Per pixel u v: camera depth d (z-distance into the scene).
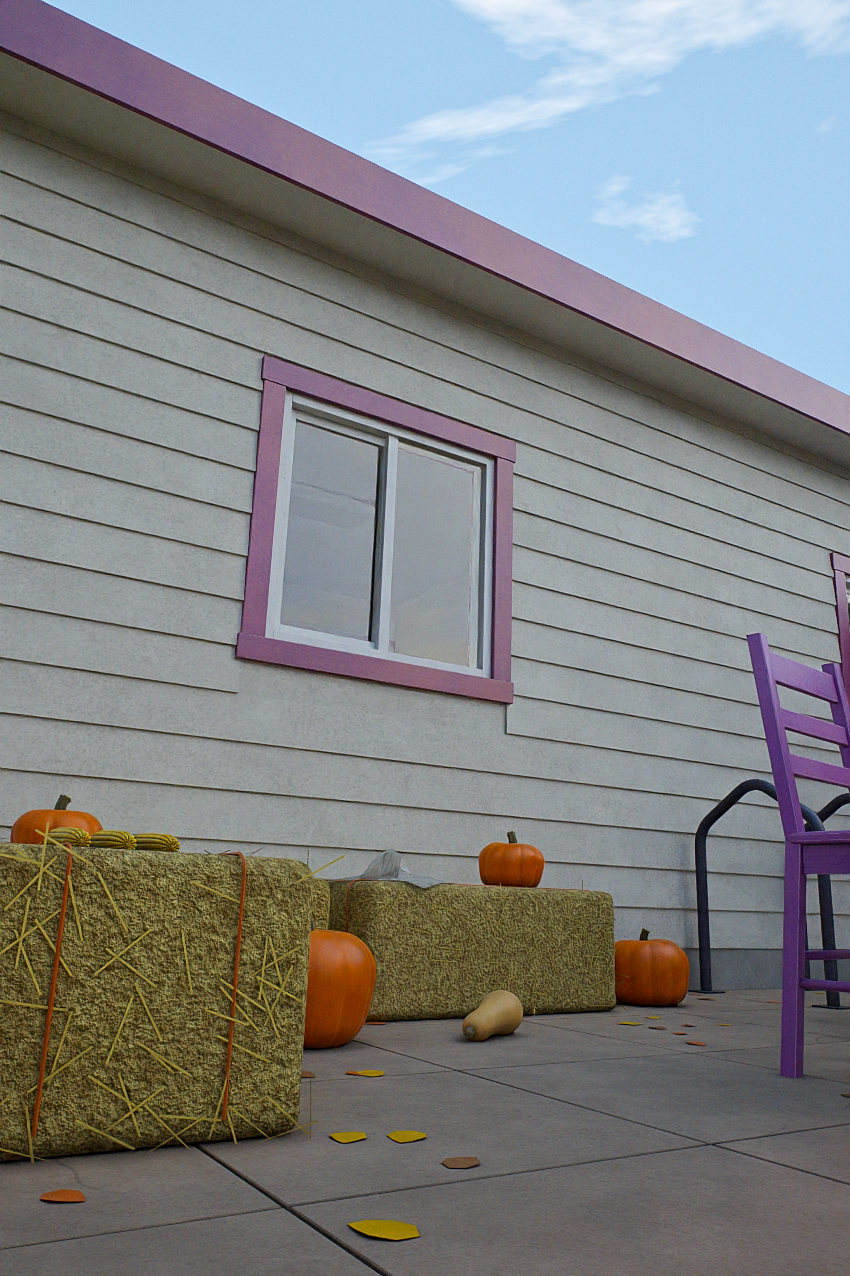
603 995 2.829
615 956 3.090
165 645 2.857
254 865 1.270
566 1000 2.748
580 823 3.585
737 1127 1.357
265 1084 1.208
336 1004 1.936
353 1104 1.426
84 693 2.697
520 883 2.870
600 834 3.624
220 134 3.037
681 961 3.058
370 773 3.141
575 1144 1.228
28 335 2.828
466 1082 1.633
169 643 2.866
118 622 2.787
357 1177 1.049
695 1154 1.197
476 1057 1.906
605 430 4.114
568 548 3.844
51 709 2.636
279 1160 1.107
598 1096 1.549
